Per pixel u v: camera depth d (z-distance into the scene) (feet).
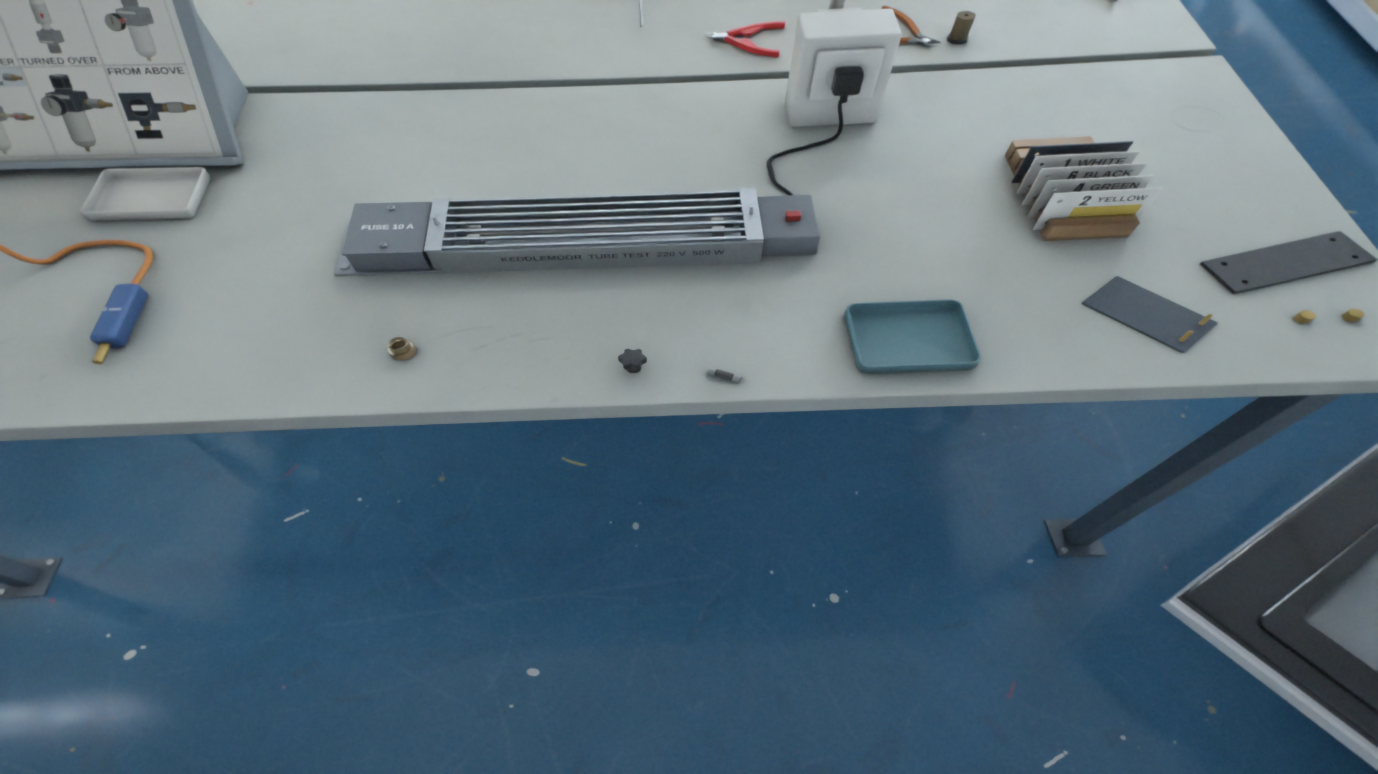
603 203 3.345
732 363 3.017
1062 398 2.970
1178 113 3.838
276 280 3.322
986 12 4.397
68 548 5.548
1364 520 4.575
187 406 2.950
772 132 3.843
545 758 4.688
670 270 3.316
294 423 2.953
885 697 4.847
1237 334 3.048
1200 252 3.303
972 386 2.930
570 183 3.655
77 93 3.588
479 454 5.911
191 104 3.613
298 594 5.307
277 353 3.090
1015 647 5.011
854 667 4.951
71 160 3.680
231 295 3.275
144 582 5.388
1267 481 5.664
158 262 3.394
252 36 4.401
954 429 5.958
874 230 3.429
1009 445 5.868
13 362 3.089
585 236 3.237
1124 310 3.117
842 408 2.993
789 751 4.683
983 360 3.000
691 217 3.295
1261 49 8.698
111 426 2.922
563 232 3.338
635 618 5.153
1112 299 3.152
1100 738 4.706
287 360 3.069
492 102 4.028
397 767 4.682
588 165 3.728
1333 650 4.135
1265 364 2.963
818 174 3.655
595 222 3.480
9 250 3.267
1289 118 8.008
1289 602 4.281
